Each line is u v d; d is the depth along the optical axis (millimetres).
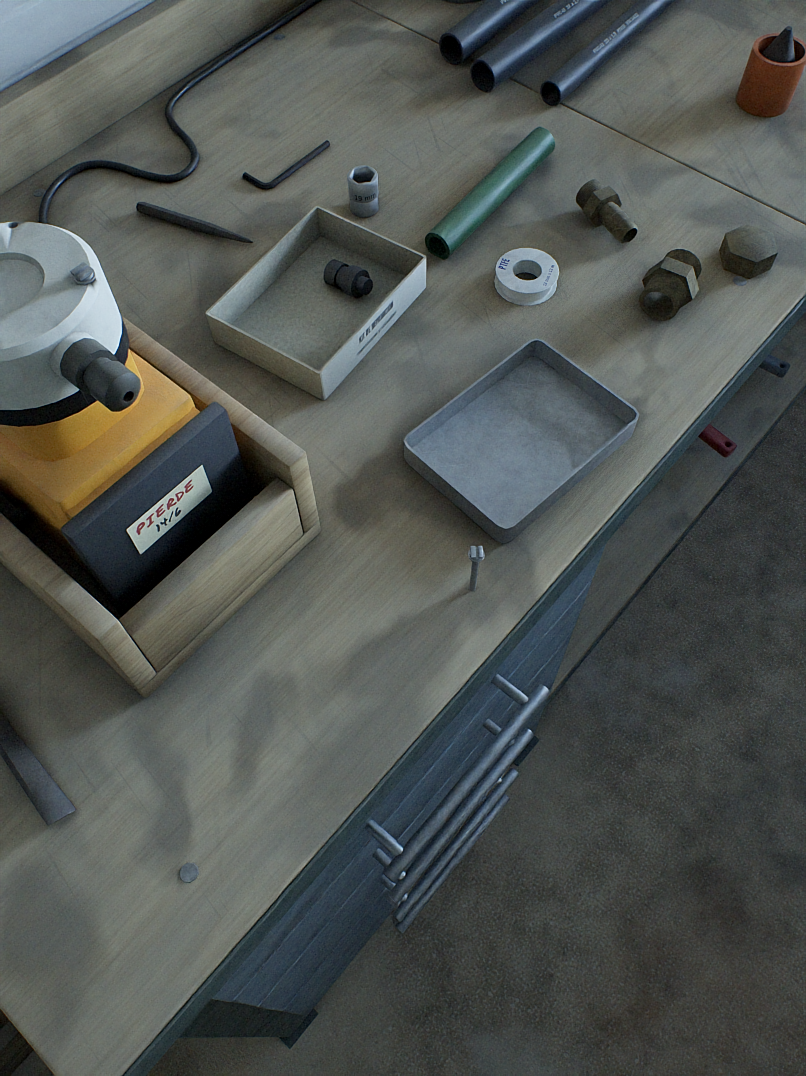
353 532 642
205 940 511
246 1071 1255
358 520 647
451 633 602
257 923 518
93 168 842
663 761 1461
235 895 523
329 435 685
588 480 661
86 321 439
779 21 940
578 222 796
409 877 779
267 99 889
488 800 953
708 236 784
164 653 565
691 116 865
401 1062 1258
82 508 493
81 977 503
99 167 840
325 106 882
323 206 811
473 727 815
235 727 573
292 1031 1251
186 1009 497
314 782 554
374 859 816
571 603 847
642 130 856
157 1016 492
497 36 935
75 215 811
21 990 500
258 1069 1256
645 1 920
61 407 462
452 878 1377
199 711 578
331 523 646
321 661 594
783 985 1297
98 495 497
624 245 780
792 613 1587
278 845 536
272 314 743
